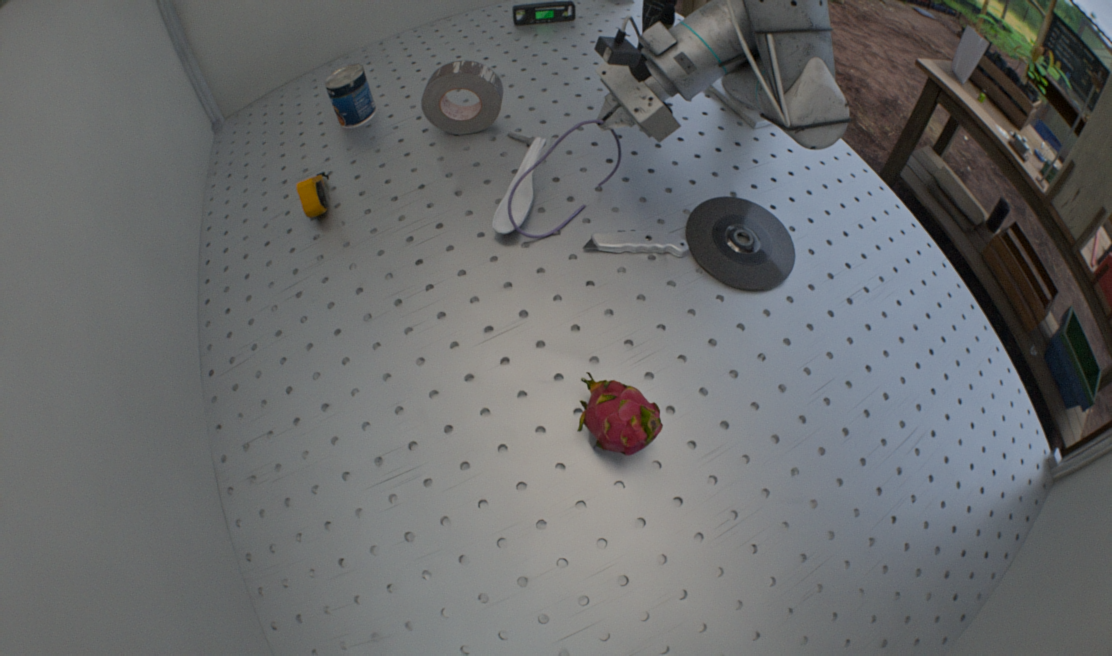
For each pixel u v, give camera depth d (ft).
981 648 1.038
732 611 1.547
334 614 1.532
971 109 3.397
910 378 1.953
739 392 1.954
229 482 1.761
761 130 2.738
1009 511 1.556
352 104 2.663
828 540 1.644
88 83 0.978
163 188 1.975
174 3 1.816
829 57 1.393
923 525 1.651
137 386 1.355
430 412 1.934
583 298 2.165
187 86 2.443
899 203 2.497
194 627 1.022
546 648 1.508
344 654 1.452
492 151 2.620
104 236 1.268
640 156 2.585
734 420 1.900
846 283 2.202
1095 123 1.544
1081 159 2.019
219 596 1.301
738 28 1.462
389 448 1.864
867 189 2.534
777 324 2.097
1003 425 1.789
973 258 4.783
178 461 1.491
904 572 1.528
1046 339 4.181
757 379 1.978
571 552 1.682
